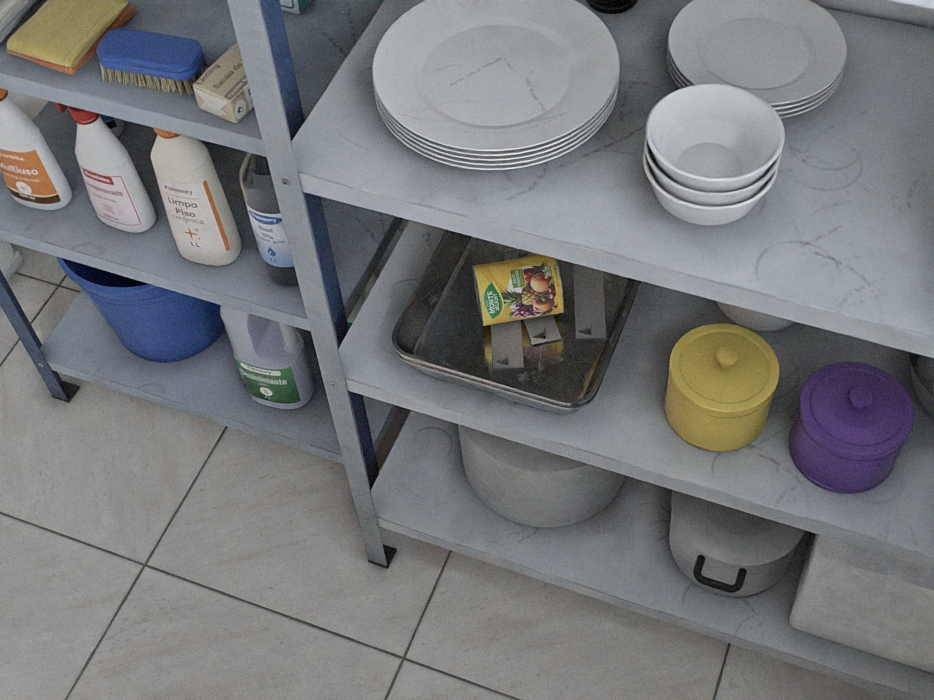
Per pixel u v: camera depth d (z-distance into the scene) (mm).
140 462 2074
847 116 1239
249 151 1399
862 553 1498
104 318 1986
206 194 1591
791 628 1680
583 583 1734
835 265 1127
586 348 1513
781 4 1293
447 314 1554
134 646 1880
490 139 1186
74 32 1453
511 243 1190
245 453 2075
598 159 1220
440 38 1287
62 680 1854
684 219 1140
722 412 1360
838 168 1198
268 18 1221
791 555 1673
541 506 1731
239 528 1992
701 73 1239
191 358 2048
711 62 1257
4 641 1895
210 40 1477
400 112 1210
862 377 1374
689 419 1402
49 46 1438
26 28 1461
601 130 1243
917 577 1476
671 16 1341
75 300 2133
